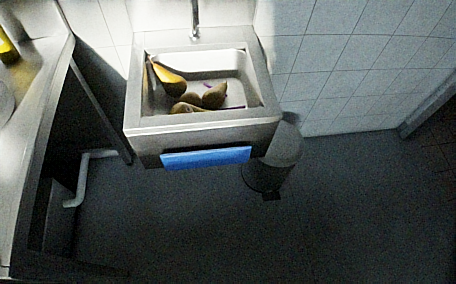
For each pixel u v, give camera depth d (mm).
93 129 1232
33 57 690
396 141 1627
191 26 747
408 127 1573
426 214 1363
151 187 1405
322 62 1040
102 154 1457
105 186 1397
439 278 1168
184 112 660
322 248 1264
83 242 1233
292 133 1170
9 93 576
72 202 1163
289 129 1181
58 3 670
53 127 1169
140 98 644
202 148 723
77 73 833
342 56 1022
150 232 1279
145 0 697
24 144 539
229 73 884
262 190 1376
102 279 1148
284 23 851
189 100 754
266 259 1231
